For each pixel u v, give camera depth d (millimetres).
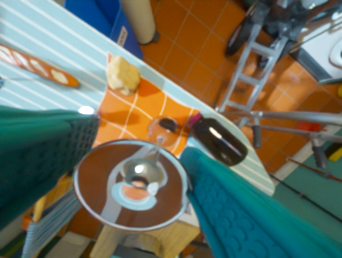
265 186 336
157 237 397
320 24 686
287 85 1043
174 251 427
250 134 1206
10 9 194
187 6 846
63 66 224
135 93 242
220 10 856
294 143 1249
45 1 191
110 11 617
